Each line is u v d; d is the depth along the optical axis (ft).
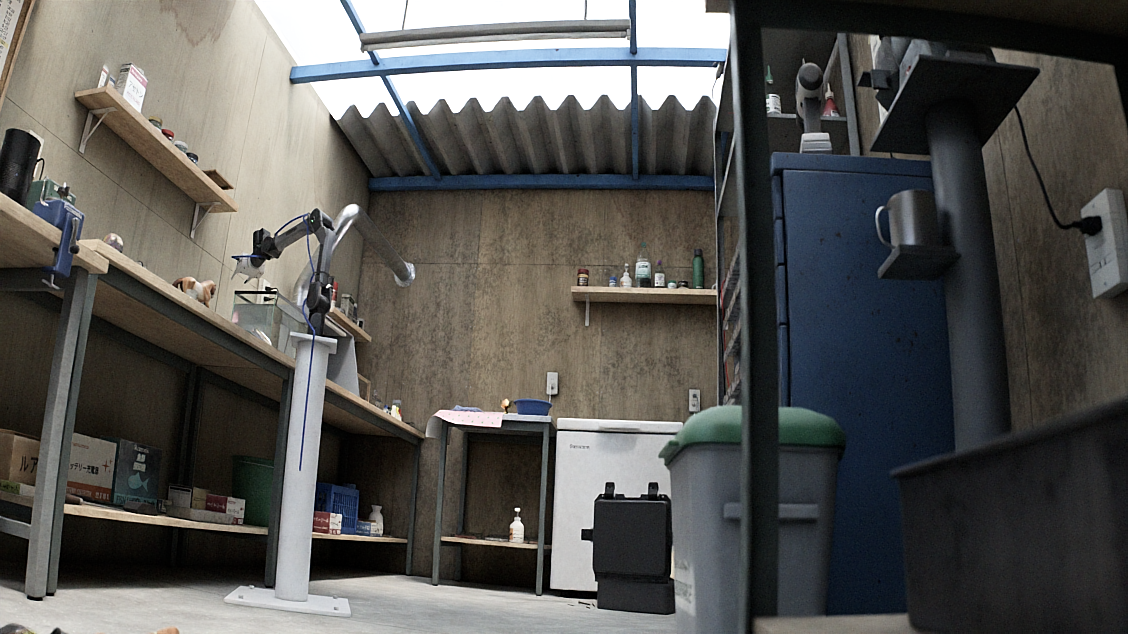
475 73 12.413
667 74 12.471
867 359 3.935
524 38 9.189
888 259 3.194
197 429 9.400
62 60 6.628
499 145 14.740
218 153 10.062
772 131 7.246
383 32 9.420
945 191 3.173
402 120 14.038
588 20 9.029
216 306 10.176
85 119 7.105
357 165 15.643
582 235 15.552
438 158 16.031
